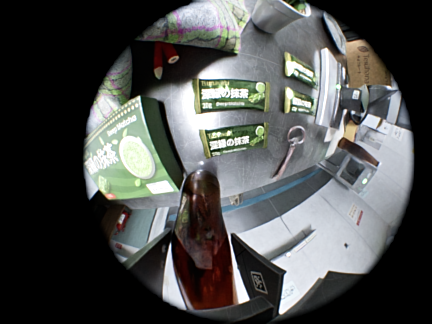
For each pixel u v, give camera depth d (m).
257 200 1.187
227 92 0.073
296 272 0.343
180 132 0.085
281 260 0.491
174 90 0.059
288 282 0.271
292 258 0.485
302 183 1.435
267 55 0.067
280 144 0.152
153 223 0.595
